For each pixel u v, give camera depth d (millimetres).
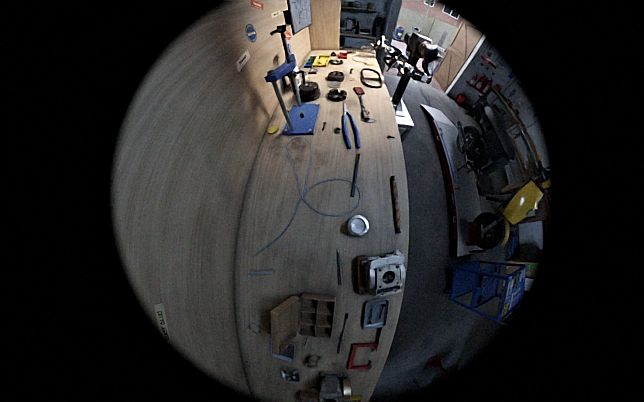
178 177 178
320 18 533
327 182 458
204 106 202
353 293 355
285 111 405
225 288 304
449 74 1728
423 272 1124
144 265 81
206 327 174
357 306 341
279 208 434
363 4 759
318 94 584
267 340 290
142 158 90
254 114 421
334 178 462
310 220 423
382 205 434
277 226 417
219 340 193
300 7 130
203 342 137
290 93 610
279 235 406
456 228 1102
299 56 659
